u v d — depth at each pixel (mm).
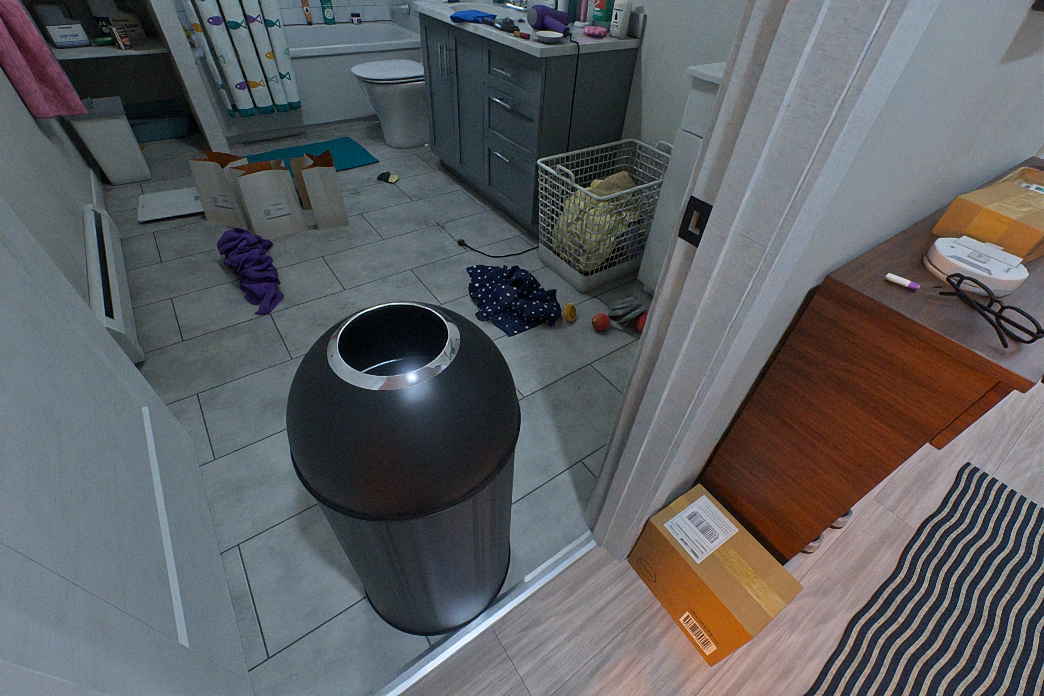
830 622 1109
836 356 737
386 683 971
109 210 2288
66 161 2025
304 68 2917
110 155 2380
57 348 795
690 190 597
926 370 641
